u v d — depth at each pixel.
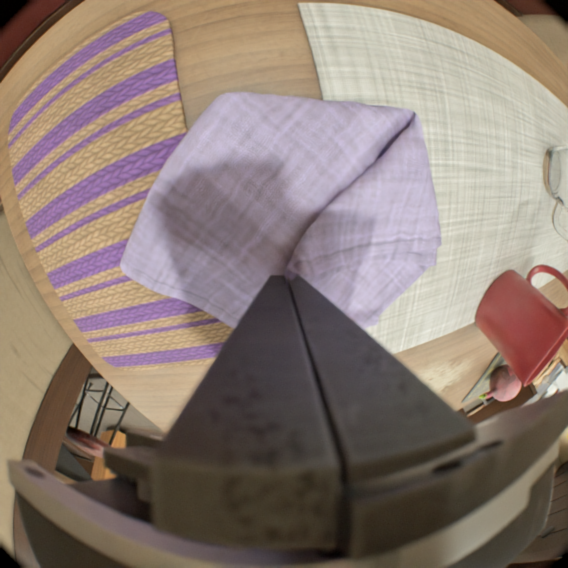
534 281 0.194
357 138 0.094
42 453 0.334
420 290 0.168
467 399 0.355
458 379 0.284
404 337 0.196
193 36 0.064
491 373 0.312
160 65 0.068
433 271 0.159
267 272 0.117
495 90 0.078
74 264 0.118
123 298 0.138
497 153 0.108
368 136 0.095
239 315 0.154
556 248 0.170
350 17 0.062
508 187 0.123
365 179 0.102
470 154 0.110
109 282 0.130
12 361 0.373
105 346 0.160
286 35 0.071
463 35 0.056
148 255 0.115
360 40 0.071
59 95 0.055
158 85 0.075
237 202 0.104
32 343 0.500
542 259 0.175
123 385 0.197
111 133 0.083
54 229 0.102
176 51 0.067
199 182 0.099
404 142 0.091
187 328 0.158
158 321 0.152
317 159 0.098
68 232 0.106
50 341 0.603
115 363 0.173
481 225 0.141
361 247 0.127
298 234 0.110
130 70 0.065
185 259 0.121
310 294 0.080
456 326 0.203
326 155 0.098
